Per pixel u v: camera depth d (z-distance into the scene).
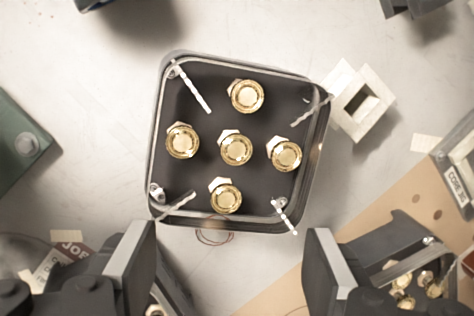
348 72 0.343
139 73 0.309
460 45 0.360
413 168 0.393
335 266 0.102
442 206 0.420
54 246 0.340
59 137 0.311
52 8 0.278
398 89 0.361
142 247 0.108
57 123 0.307
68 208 0.332
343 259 0.105
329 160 0.370
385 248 0.356
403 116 0.372
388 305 0.083
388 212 0.404
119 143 0.324
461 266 0.460
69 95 0.302
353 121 0.314
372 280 0.328
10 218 0.323
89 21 0.288
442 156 0.377
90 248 0.348
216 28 0.310
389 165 0.386
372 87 0.308
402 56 0.351
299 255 0.398
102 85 0.306
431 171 0.400
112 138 0.321
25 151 0.288
